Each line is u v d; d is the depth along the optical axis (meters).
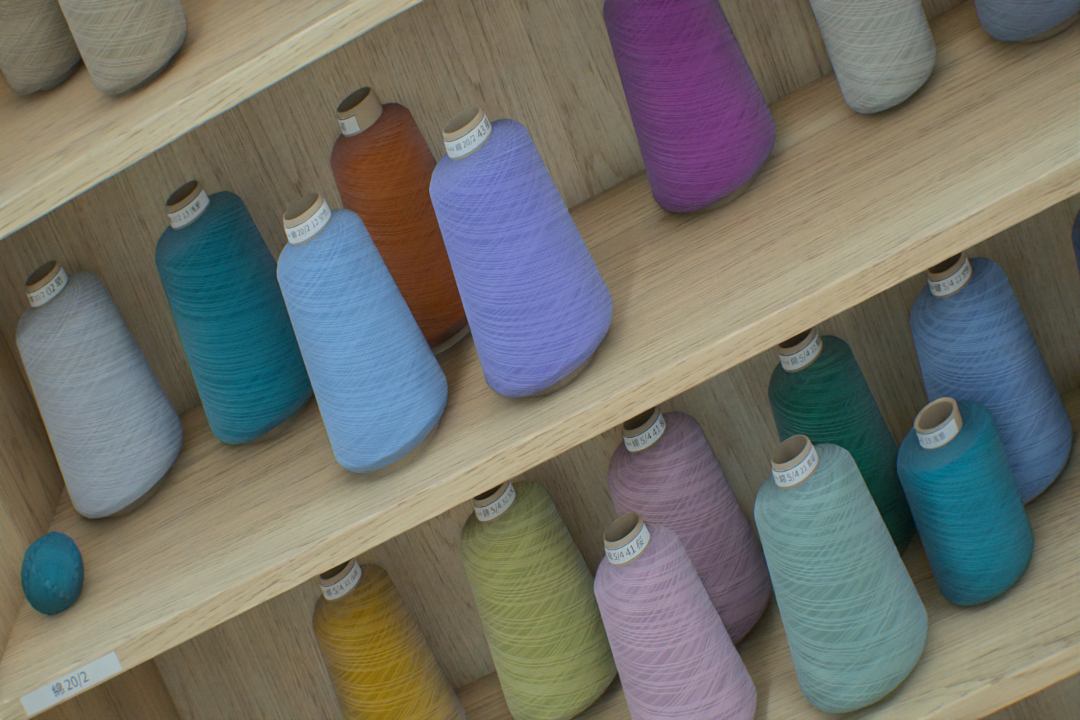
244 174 2.371
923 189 2.054
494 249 2.069
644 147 2.204
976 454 2.153
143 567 2.259
